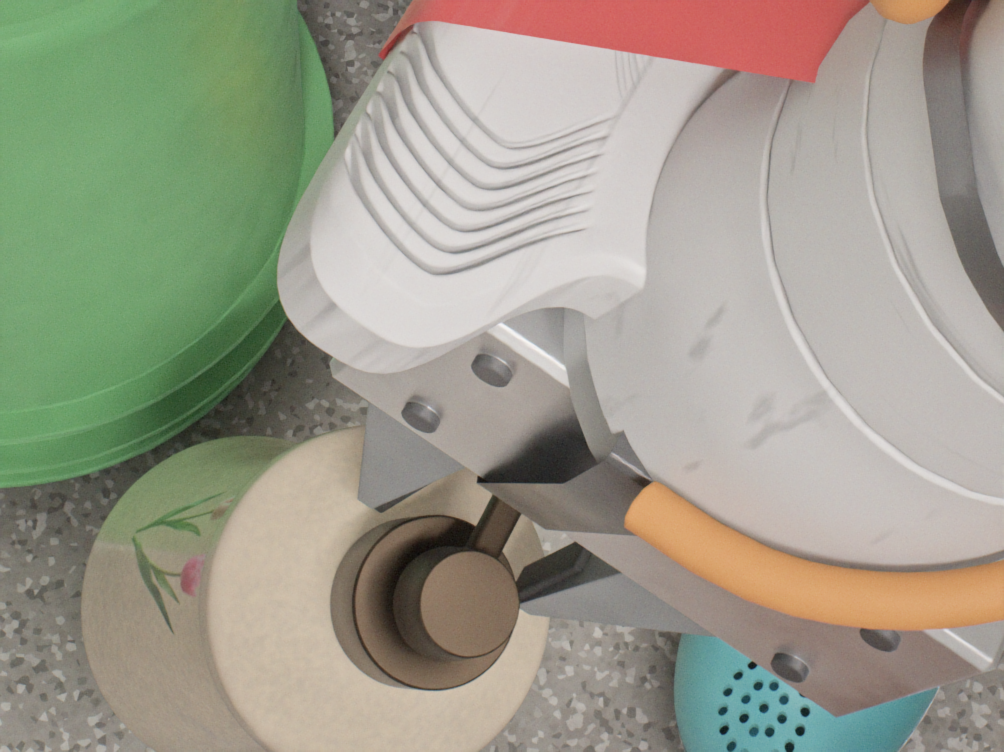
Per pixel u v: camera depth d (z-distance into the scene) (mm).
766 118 379
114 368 757
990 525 378
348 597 536
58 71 642
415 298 381
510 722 767
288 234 395
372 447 519
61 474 788
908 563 391
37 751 751
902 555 388
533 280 390
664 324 390
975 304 334
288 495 561
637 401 400
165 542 624
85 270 713
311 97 816
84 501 788
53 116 655
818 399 368
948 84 321
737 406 380
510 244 390
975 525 378
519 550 574
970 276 327
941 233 335
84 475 792
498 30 394
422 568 522
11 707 756
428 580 517
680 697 737
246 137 727
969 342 339
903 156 340
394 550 537
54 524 784
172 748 646
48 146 664
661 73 408
